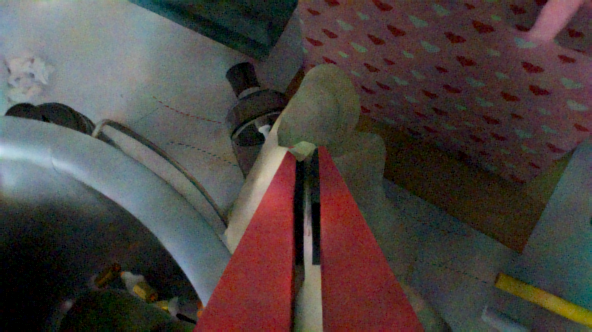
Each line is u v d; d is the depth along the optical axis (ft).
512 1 1.575
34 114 1.399
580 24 1.526
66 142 0.912
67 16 1.976
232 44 1.861
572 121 1.274
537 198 1.728
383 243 1.324
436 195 1.746
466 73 1.295
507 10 1.618
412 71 1.405
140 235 1.217
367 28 1.327
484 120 1.462
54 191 1.078
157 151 1.036
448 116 1.537
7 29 1.977
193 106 1.873
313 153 0.561
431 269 1.707
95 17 1.970
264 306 0.355
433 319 1.205
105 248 1.521
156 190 0.888
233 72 1.769
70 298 1.734
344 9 1.305
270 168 0.605
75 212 1.210
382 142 1.534
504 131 1.465
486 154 1.651
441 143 1.736
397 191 1.769
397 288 0.368
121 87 1.902
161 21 1.953
